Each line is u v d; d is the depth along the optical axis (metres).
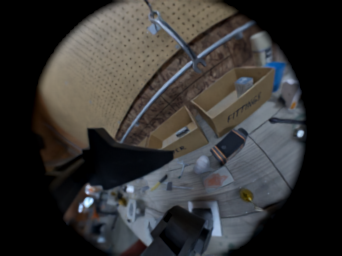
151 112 0.355
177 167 0.271
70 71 0.112
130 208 0.221
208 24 0.078
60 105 0.196
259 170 0.076
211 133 0.245
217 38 0.116
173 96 0.301
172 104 0.328
